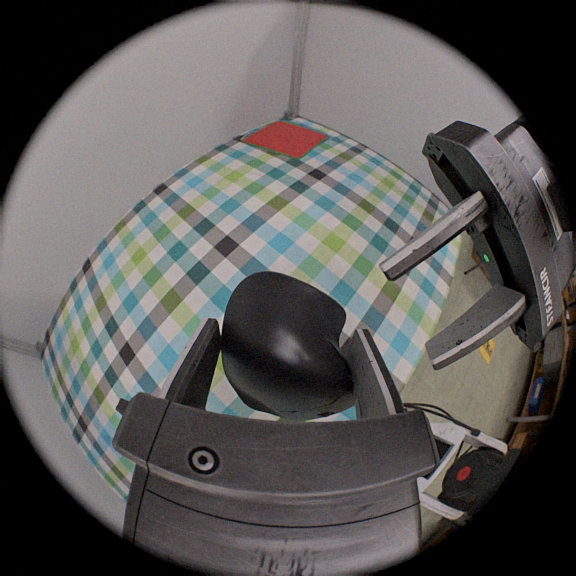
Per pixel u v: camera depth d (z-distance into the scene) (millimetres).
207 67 261
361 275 415
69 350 309
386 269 78
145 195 475
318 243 434
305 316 100
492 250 63
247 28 172
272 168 512
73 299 357
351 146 585
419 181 555
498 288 65
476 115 187
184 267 403
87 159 226
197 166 514
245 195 472
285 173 506
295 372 86
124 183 381
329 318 113
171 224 438
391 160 575
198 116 403
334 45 263
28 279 197
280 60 361
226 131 530
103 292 372
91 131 179
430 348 82
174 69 206
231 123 514
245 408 321
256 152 539
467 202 51
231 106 450
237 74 343
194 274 398
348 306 392
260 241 429
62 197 220
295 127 604
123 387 307
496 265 64
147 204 462
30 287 211
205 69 264
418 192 531
